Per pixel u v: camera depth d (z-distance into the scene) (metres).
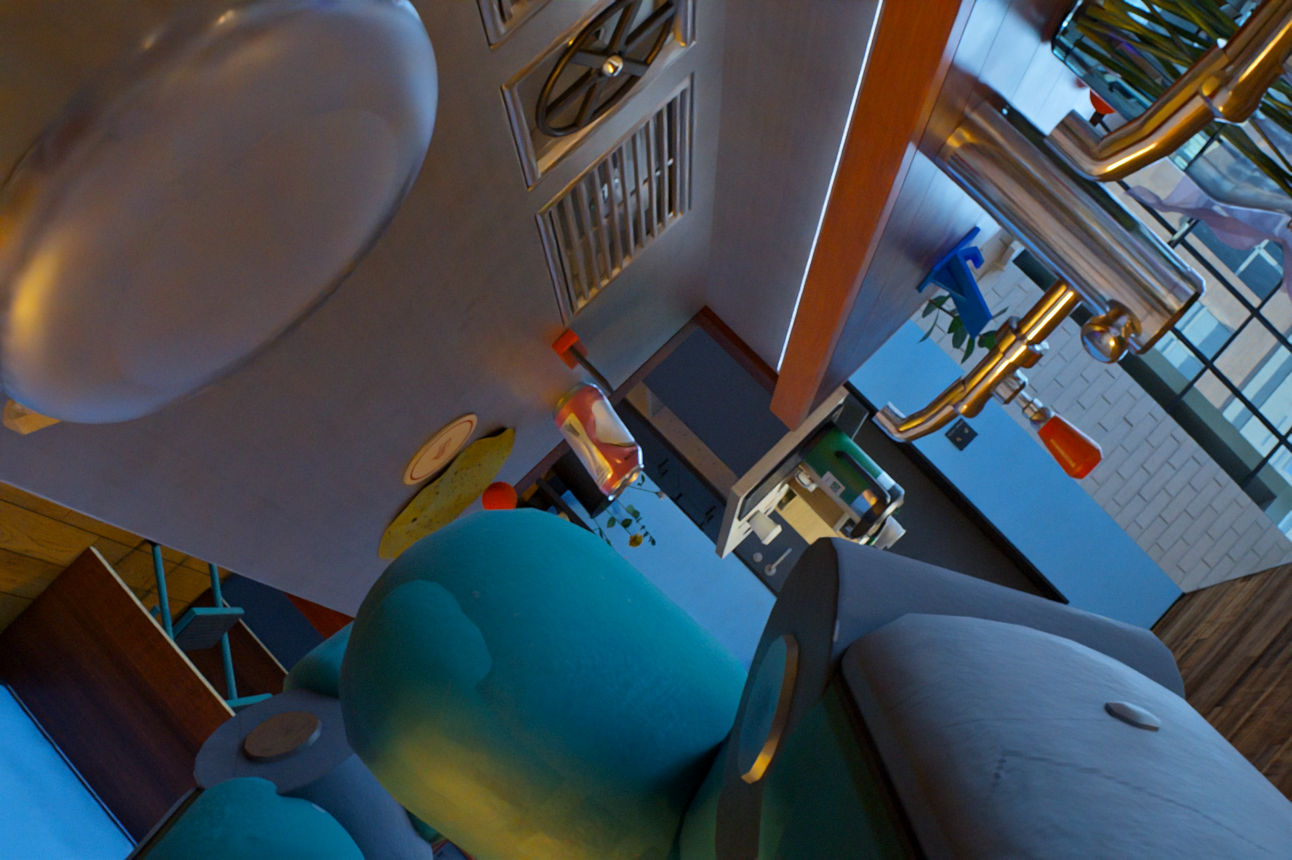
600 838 0.080
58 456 0.781
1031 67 1.023
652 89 1.028
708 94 1.129
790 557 6.631
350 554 1.411
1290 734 3.613
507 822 0.080
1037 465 6.414
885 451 6.666
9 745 2.982
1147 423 6.386
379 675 0.079
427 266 0.977
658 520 6.578
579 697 0.078
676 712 0.081
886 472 6.648
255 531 1.140
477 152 0.889
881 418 1.143
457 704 0.076
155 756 3.159
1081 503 6.359
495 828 0.080
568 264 1.209
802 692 0.060
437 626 0.078
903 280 1.431
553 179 1.025
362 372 1.044
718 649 0.088
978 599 0.062
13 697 3.233
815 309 1.322
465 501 1.575
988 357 1.065
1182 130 0.550
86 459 0.811
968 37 0.782
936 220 1.273
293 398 0.982
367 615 0.084
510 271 1.113
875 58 0.833
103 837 3.026
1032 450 6.429
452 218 0.944
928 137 0.928
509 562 0.080
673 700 0.081
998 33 0.836
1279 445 6.374
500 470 1.611
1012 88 1.031
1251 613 4.964
